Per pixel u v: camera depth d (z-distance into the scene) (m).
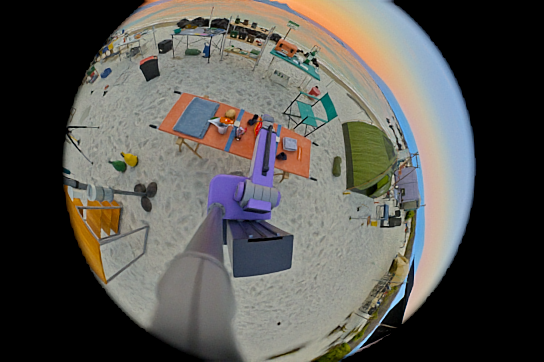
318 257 1.793
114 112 0.812
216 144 1.086
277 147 1.360
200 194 1.364
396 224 2.534
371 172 2.123
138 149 1.071
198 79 1.699
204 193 1.389
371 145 2.314
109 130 0.759
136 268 0.564
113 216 0.605
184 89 1.549
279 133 1.416
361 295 2.107
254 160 0.522
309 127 2.468
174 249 1.011
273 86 2.388
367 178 2.151
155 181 1.130
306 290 1.505
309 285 1.560
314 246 1.818
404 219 7.073
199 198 1.347
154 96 1.278
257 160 0.510
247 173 1.687
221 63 2.007
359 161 2.432
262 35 3.328
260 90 2.196
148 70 1.021
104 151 0.685
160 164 1.208
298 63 1.861
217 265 0.068
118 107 0.864
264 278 1.348
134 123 1.065
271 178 0.499
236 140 1.184
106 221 0.427
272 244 0.346
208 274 0.051
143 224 0.900
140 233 0.834
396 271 3.431
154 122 1.245
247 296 1.145
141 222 0.892
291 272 1.528
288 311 1.224
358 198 2.702
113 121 0.810
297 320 1.165
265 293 1.258
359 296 2.049
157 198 1.097
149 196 1.019
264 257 0.324
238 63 2.198
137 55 0.979
